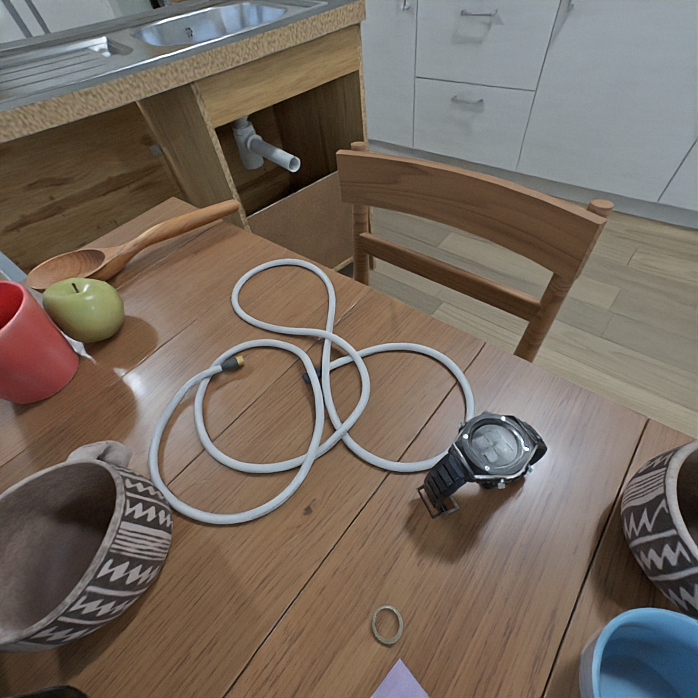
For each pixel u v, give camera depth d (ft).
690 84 4.139
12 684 0.834
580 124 4.929
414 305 4.759
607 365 3.921
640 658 0.731
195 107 2.794
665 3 3.907
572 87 4.739
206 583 0.903
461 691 0.741
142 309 1.560
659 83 4.267
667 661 0.705
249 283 1.587
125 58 2.764
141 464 1.118
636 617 0.635
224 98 2.817
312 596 0.863
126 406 1.258
